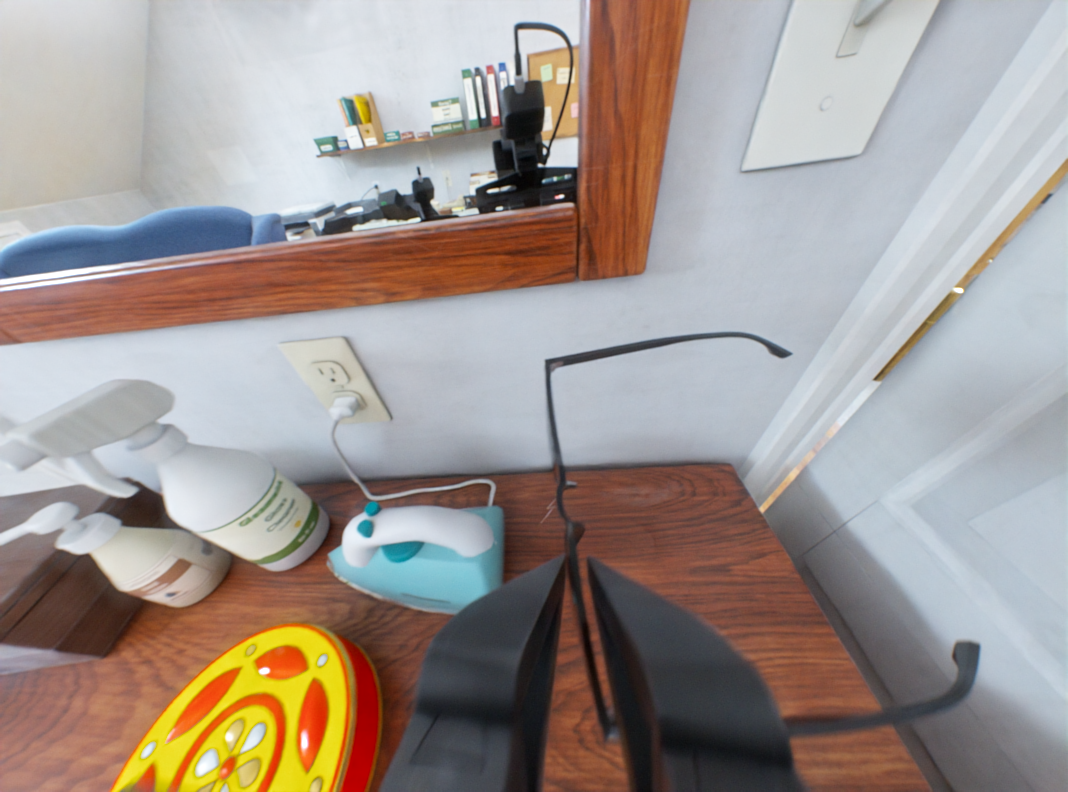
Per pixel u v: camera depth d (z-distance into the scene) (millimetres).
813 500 386
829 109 171
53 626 272
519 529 347
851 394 307
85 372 321
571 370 306
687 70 165
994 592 237
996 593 236
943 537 265
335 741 200
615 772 211
